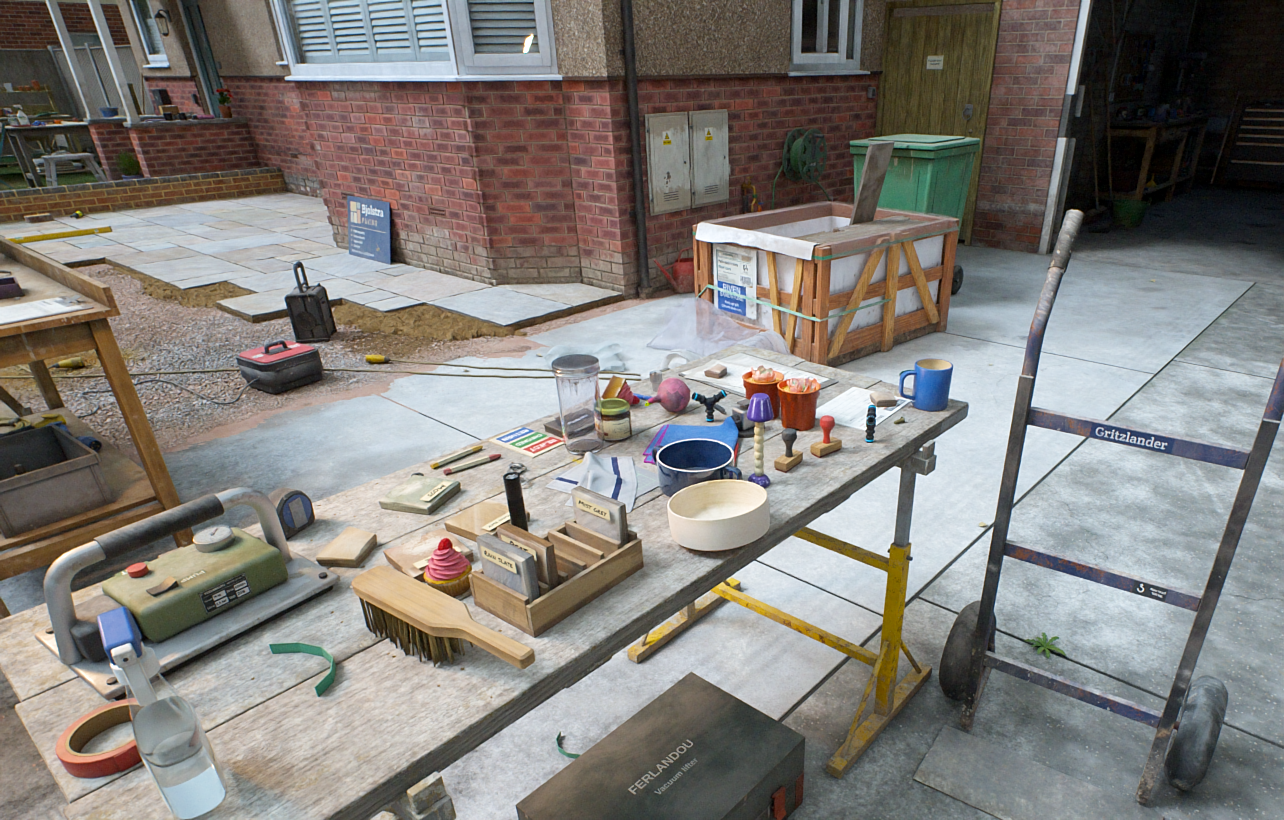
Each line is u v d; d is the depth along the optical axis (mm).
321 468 3292
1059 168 6523
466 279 5994
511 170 5459
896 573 1761
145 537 998
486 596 1081
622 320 5182
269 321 5219
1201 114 9314
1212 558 2638
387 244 6419
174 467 3311
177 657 984
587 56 4970
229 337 4939
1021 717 2003
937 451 3386
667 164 5510
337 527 1306
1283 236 7468
